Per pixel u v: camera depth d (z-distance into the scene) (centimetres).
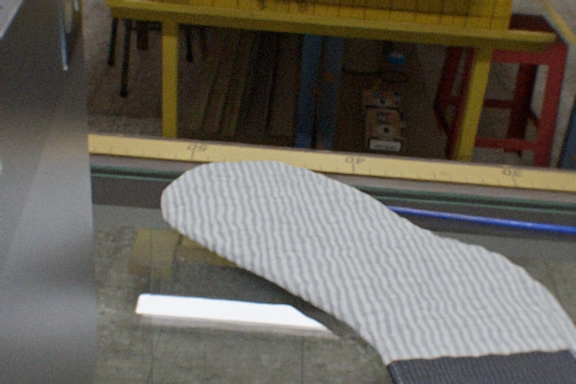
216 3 170.9
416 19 171.3
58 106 25.0
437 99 255.4
